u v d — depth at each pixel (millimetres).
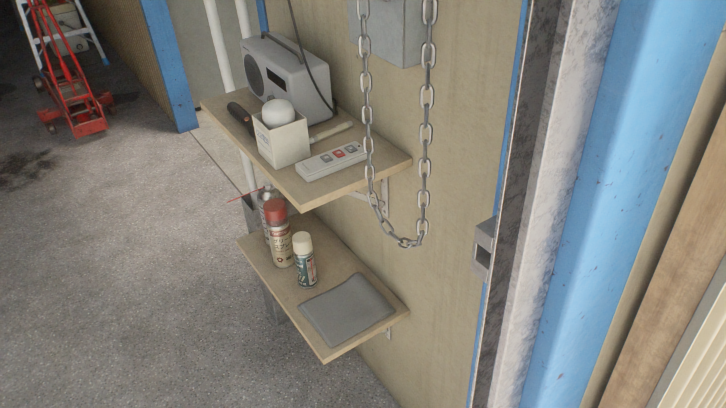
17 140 2870
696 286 608
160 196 2402
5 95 3338
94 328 1806
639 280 677
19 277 2020
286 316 1780
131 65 3478
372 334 1181
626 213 539
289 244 1314
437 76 816
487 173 802
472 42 724
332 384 1595
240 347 1717
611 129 446
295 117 968
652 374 714
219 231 2188
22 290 1964
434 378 1250
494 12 670
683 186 597
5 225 2280
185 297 1902
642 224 580
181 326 1797
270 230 1274
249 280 1956
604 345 734
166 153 2697
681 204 623
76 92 2692
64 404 1579
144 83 3273
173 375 1643
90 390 1613
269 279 1317
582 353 691
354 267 1338
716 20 441
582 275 555
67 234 2214
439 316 1110
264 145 949
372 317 1195
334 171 934
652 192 550
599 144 461
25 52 3925
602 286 607
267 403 1553
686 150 549
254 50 1083
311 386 1592
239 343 1730
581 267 543
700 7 415
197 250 2100
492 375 652
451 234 951
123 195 2420
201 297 1899
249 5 2904
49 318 1850
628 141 460
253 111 1134
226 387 1602
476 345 773
